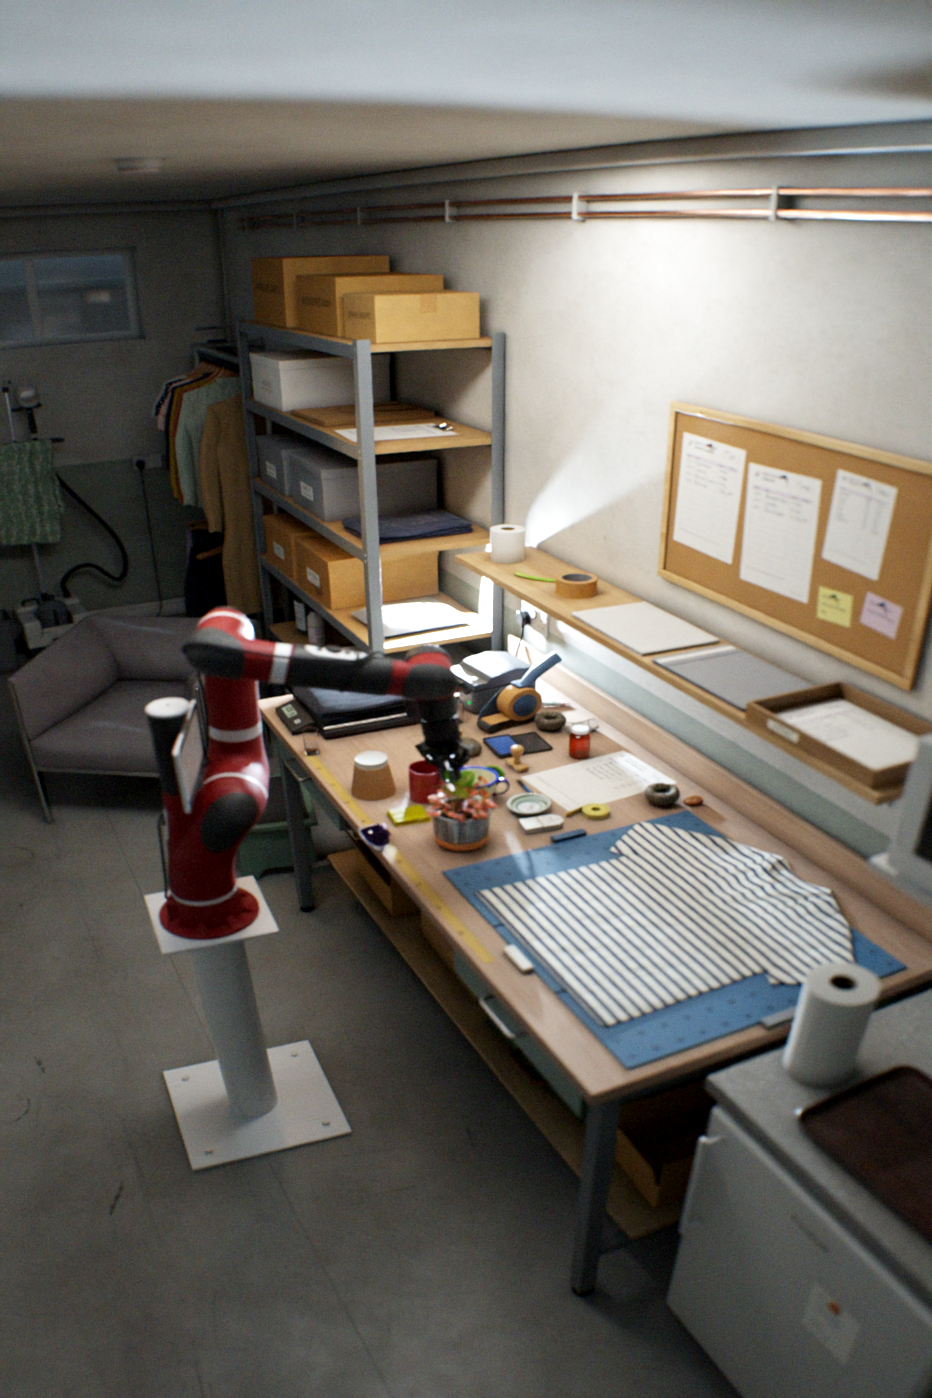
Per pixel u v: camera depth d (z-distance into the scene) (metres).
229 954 2.354
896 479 1.868
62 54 1.022
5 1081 2.747
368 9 0.864
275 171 3.062
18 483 5.056
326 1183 2.470
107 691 4.112
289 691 4.362
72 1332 2.058
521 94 1.427
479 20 0.916
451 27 0.948
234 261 5.036
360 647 3.395
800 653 2.243
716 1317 1.920
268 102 1.475
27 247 4.825
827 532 2.059
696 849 2.383
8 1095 2.699
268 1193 2.436
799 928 2.111
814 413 2.014
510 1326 2.107
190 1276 2.205
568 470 2.861
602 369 2.593
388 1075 2.822
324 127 1.848
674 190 2.165
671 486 2.463
